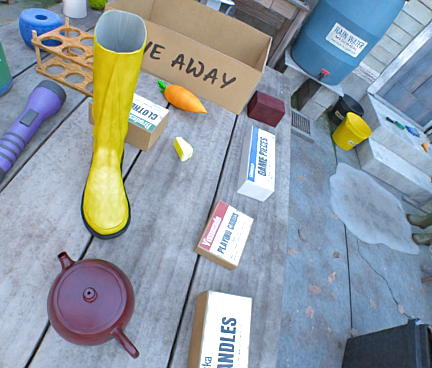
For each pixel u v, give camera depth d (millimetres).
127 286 261
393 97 2530
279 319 352
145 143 413
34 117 338
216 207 395
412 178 2227
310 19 1782
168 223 374
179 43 482
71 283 236
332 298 1348
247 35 669
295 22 1736
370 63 2297
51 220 309
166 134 470
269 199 476
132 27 257
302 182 1796
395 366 878
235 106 571
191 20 667
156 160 428
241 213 405
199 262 360
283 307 1215
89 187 321
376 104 2438
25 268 267
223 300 295
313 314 1250
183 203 402
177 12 656
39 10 442
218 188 448
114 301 243
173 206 393
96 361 246
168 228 369
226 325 279
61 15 571
